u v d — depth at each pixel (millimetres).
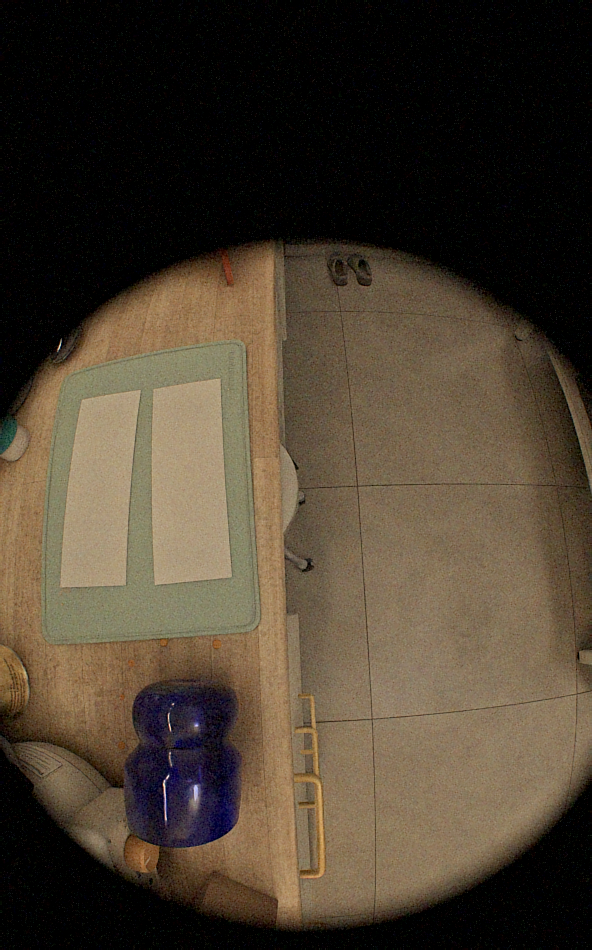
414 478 1190
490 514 1178
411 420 1214
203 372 282
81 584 261
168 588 262
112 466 272
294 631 651
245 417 278
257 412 281
